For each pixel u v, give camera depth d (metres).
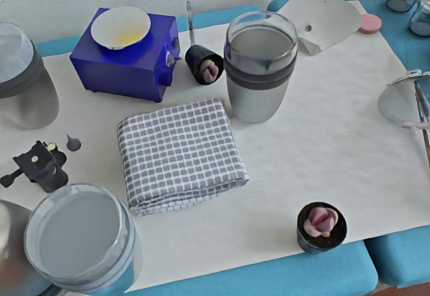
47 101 0.580
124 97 0.660
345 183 0.544
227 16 0.765
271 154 0.577
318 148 0.579
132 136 0.529
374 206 0.522
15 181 0.579
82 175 0.578
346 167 0.557
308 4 0.730
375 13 0.743
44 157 0.510
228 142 0.523
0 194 0.568
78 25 0.791
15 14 0.740
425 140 0.564
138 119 0.536
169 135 0.526
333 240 0.450
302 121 0.608
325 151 0.574
